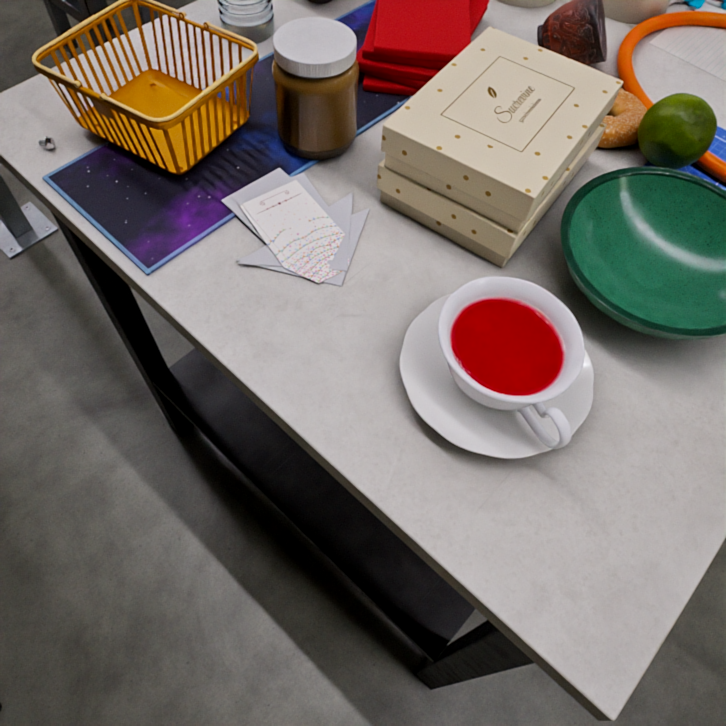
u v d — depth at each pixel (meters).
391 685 1.045
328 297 0.508
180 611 1.092
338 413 0.453
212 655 1.057
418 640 0.857
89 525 1.165
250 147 0.597
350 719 1.015
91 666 1.038
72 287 1.460
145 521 1.175
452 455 0.439
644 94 0.651
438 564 0.402
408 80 0.637
